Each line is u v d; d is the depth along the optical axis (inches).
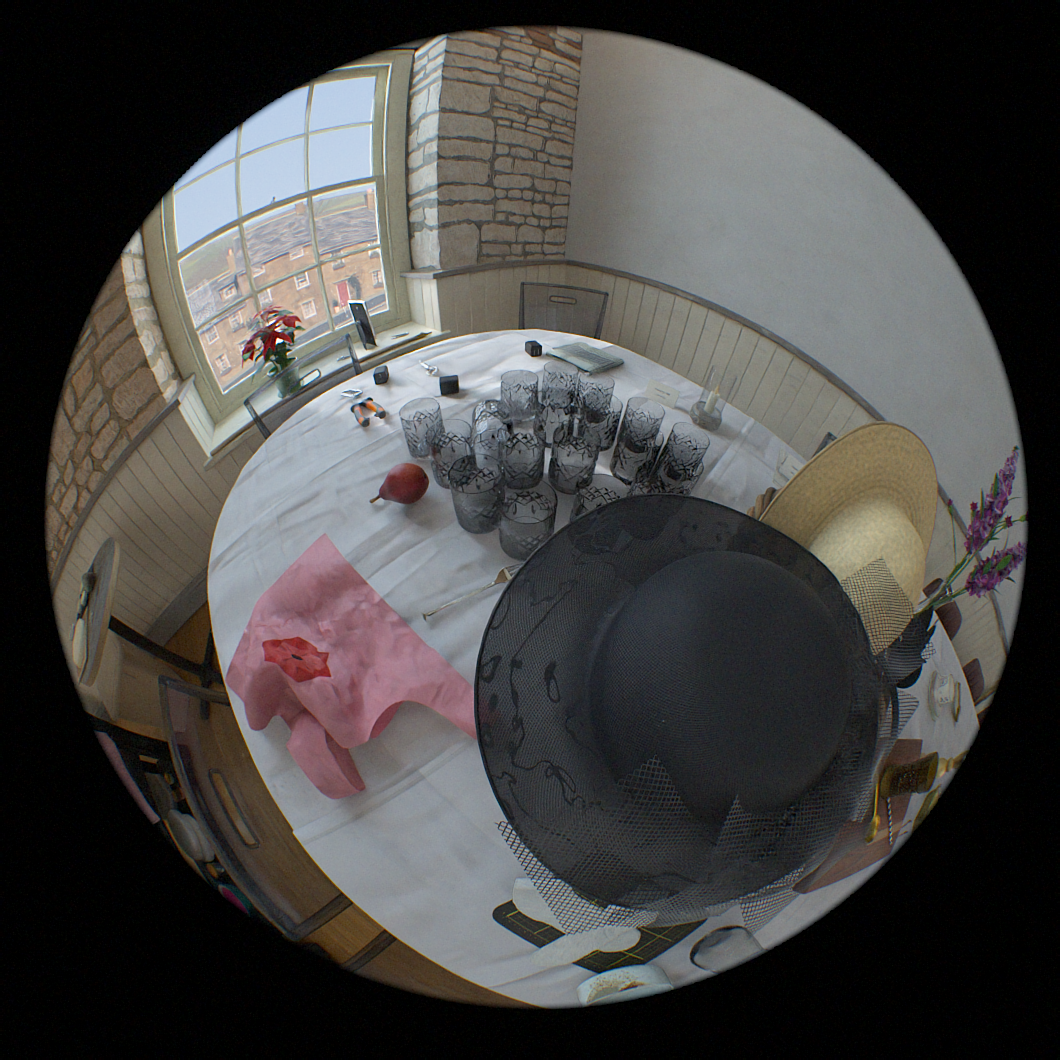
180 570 30.25
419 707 11.91
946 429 14.12
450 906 5.07
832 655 3.76
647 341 57.71
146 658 17.42
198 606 35.78
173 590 29.32
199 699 24.91
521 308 60.00
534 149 29.36
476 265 44.80
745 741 3.44
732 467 23.06
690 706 4.23
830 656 3.76
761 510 11.95
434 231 36.32
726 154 16.61
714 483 21.60
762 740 3.33
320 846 5.72
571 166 36.39
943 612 13.06
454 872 6.64
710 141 15.88
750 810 2.83
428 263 43.32
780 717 3.45
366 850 6.48
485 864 7.16
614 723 5.22
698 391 31.09
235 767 20.24
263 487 19.42
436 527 18.10
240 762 21.37
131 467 15.28
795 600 4.77
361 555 16.57
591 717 6.84
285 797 7.03
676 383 31.65
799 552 8.78
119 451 12.51
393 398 26.80
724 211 27.11
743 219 25.89
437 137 19.41
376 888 4.91
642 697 4.94
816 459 8.12
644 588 7.02
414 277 44.08
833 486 8.08
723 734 3.68
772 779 2.83
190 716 21.64
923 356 13.38
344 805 7.87
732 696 4.03
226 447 30.84
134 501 17.40
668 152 22.97
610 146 27.81
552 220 47.48
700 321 45.85
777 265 27.88
